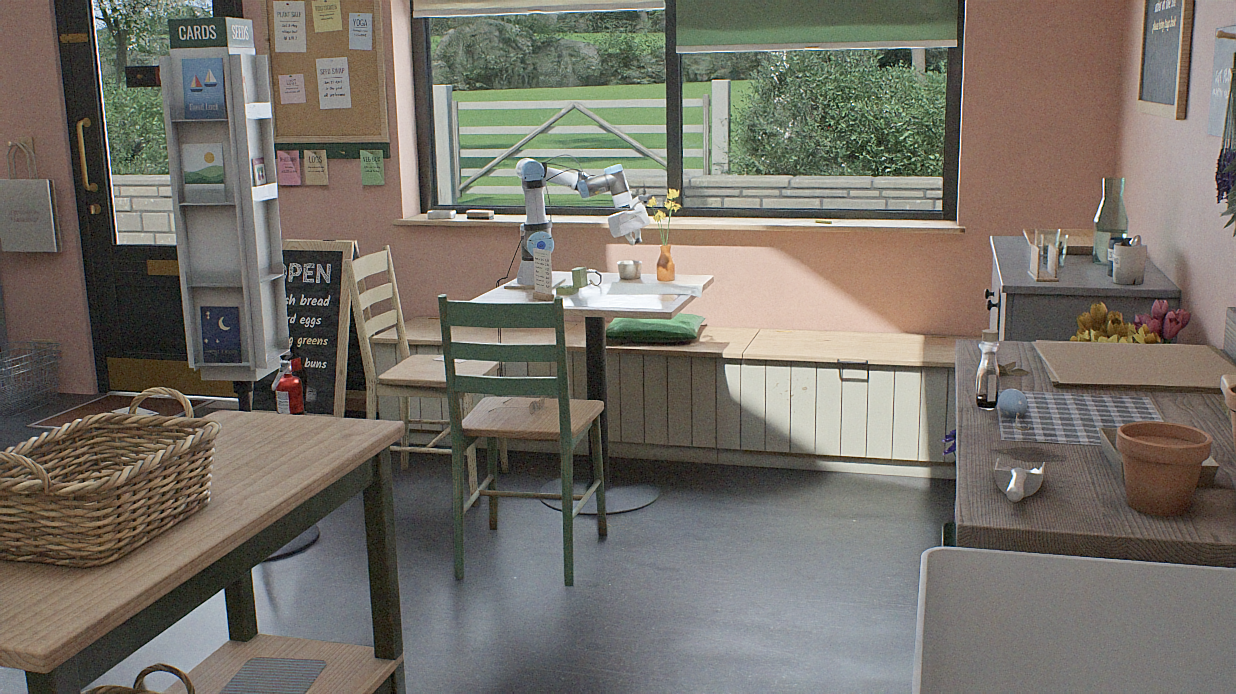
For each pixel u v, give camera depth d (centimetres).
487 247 507.2
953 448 301.9
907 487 427.2
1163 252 330.5
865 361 427.2
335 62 505.0
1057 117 437.0
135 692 197.6
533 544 381.7
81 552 164.3
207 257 360.0
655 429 458.3
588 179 403.1
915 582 347.5
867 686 289.0
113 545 166.7
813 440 442.8
